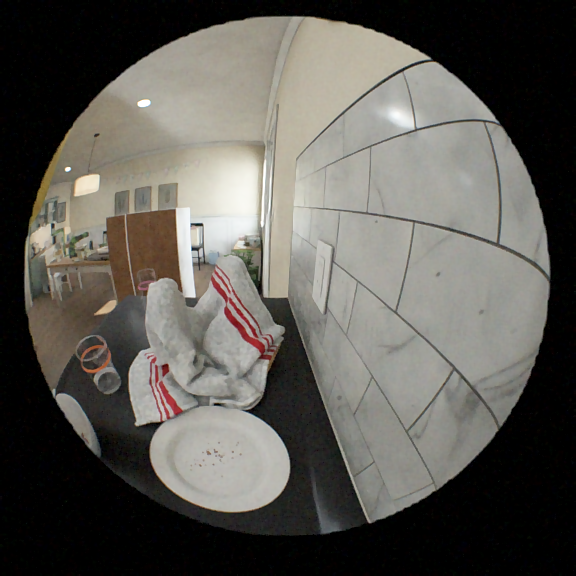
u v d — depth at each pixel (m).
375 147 0.171
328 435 0.248
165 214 1.454
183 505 0.076
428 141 0.099
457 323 0.092
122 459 0.109
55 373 0.627
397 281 0.158
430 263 0.119
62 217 2.681
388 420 0.142
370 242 0.201
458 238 0.092
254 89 1.509
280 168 1.058
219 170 3.661
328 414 0.286
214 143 3.407
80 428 0.086
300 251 0.535
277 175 1.214
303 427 0.264
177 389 0.286
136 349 0.382
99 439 0.113
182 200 3.740
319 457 0.208
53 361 0.737
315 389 0.345
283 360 0.422
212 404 0.273
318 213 0.376
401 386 0.137
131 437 0.170
